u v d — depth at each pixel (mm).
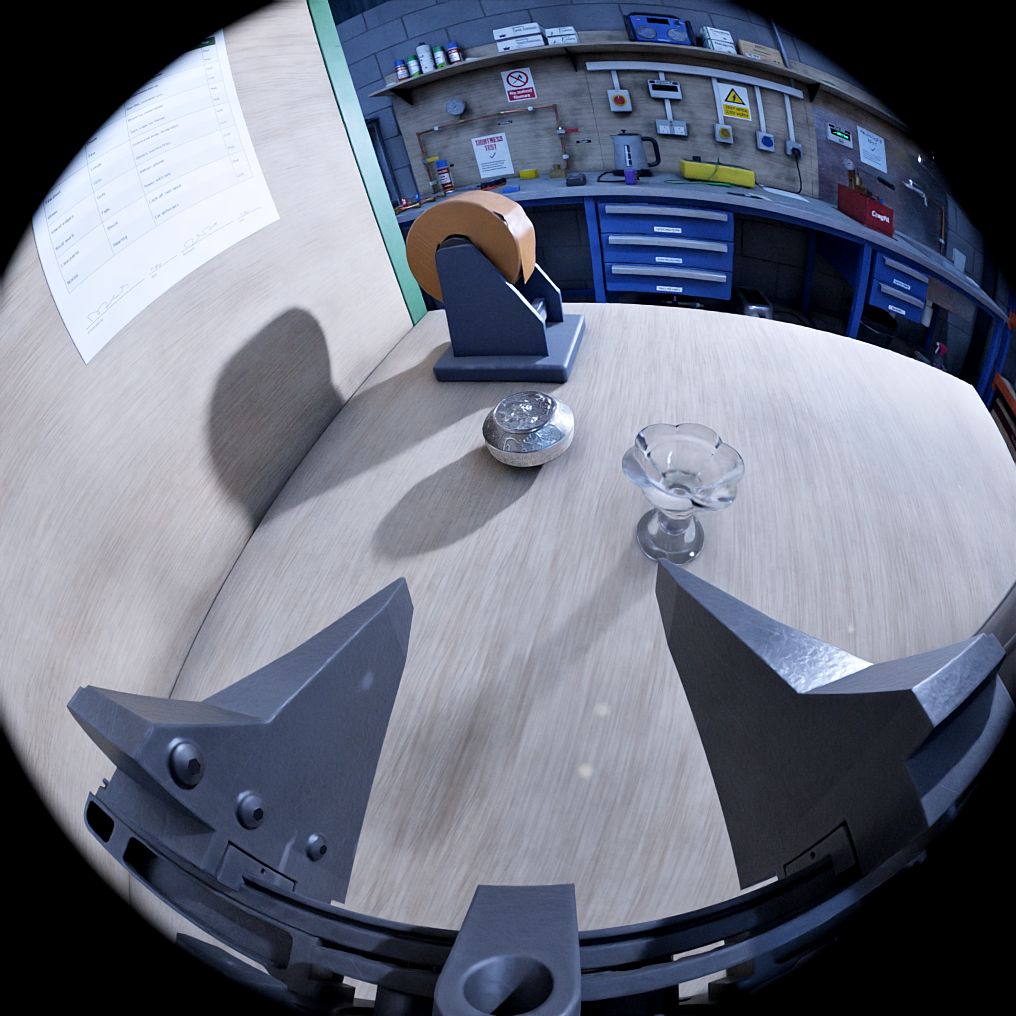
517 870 126
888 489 198
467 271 286
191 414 228
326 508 294
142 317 167
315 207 282
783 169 1089
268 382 294
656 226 1146
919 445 210
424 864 132
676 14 528
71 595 136
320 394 356
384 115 1428
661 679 174
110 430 164
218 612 250
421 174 1737
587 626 200
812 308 1637
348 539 270
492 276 285
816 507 209
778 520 211
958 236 572
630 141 1148
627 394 308
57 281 85
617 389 315
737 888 92
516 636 204
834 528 196
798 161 1002
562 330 357
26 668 82
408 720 184
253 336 267
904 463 206
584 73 1046
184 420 223
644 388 310
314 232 293
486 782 158
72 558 139
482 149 1552
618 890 110
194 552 243
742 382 295
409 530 264
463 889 122
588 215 1205
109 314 139
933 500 178
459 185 1764
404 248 424
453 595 227
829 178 972
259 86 146
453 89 1248
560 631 201
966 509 159
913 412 233
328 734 60
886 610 153
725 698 61
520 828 141
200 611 248
